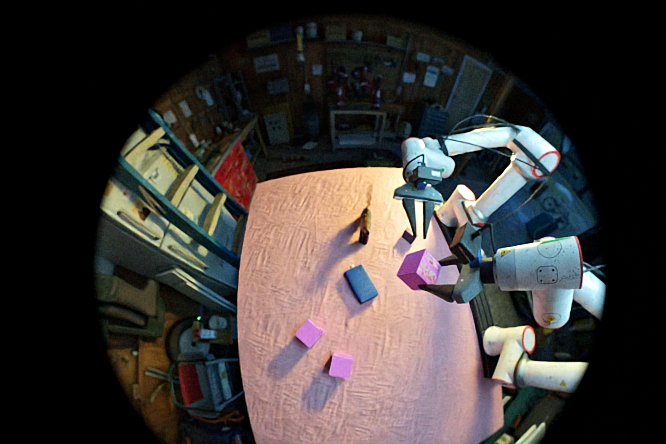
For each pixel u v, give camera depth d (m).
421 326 0.631
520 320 1.476
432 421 0.458
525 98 1.298
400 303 0.668
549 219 1.648
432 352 0.586
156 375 0.570
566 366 0.155
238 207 1.110
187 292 0.869
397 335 0.616
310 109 2.127
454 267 0.746
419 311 0.656
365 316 0.644
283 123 2.447
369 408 0.494
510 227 2.160
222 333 0.999
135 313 0.419
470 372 0.539
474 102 2.012
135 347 0.485
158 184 0.450
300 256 0.736
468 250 0.216
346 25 0.839
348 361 0.506
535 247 0.140
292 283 0.685
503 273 0.185
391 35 0.991
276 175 2.294
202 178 0.722
